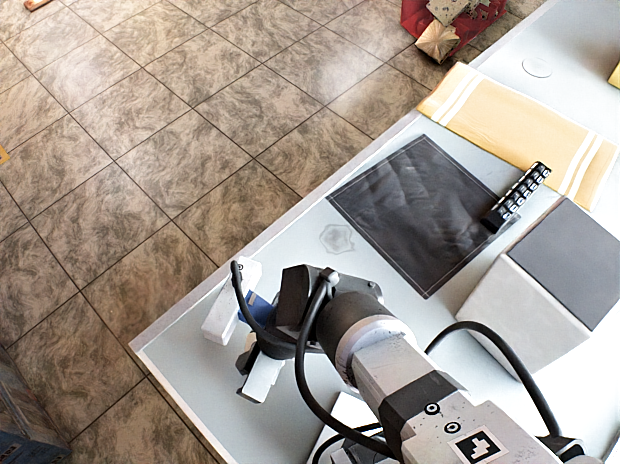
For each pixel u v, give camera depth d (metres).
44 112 1.671
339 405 0.599
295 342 0.431
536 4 1.979
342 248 0.729
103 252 1.361
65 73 1.781
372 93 1.680
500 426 0.214
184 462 1.066
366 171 0.804
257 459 0.575
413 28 1.862
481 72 0.933
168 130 1.604
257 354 0.496
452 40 1.705
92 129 1.617
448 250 0.723
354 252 0.725
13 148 1.583
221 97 1.682
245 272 0.487
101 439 1.092
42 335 1.229
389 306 0.678
